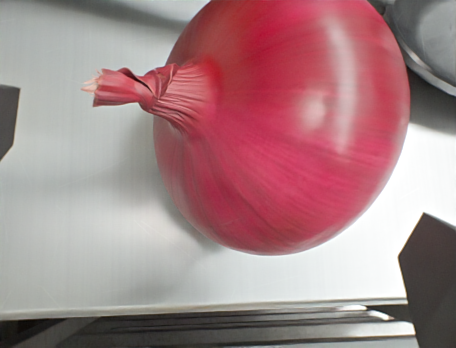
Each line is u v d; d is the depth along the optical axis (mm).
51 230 148
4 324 790
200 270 147
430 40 163
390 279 149
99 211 149
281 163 88
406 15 160
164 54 161
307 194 90
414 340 178
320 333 585
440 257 64
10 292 143
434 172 157
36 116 155
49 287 144
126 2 165
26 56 159
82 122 155
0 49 159
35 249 146
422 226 71
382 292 148
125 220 149
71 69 159
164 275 146
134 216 149
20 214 148
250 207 95
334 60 86
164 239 148
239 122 92
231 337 580
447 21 165
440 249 64
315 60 86
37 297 143
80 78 158
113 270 146
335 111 85
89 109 156
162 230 149
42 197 149
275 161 89
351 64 86
